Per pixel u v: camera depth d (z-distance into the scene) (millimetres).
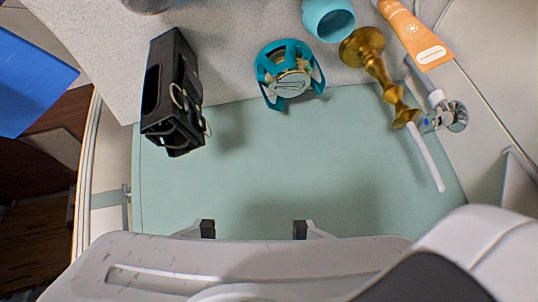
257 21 310
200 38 309
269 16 307
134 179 368
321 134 426
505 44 268
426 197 381
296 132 424
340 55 398
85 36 240
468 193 381
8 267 1722
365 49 370
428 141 436
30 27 869
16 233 1847
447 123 368
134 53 291
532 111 255
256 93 442
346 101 465
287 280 108
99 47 260
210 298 78
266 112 440
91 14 222
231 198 364
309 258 124
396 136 435
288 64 319
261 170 388
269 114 439
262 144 410
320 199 372
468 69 332
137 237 130
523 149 271
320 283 107
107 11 226
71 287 80
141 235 133
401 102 328
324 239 145
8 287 1659
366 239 141
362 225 356
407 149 424
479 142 342
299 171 391
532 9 242
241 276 107
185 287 98
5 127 467
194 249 126
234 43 334
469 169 373
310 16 272
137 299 81
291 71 339
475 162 357
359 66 420
